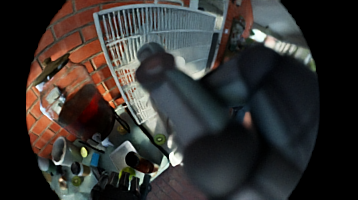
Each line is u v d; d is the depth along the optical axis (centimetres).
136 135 42.4
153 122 49.8
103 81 38.4
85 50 23.2
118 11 12.3
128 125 45.6
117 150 36.1
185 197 75.9
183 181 89.6
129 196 9.5
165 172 96.7
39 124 13.3
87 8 12.9
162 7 17.4
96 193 7.2
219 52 139.5
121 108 52.6
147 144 40.0
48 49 9.5
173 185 86.2
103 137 25.9
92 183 23.4
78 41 18.7
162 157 36.5
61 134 26.3
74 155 24.5
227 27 105.5
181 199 74.3
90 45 23.7
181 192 80.4
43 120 15.4
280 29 175.4
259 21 277.7
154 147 39.2
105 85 40.2
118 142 39.2
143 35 20.8
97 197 6.8
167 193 79.3
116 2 19.0
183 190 82.1
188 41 32.0
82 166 22.3
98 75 34.3
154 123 49.4
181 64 38.2
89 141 16.6
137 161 17.7
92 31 20.8
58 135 24.6
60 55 15.2
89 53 25.4
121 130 39.3
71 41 16.3
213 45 107.6
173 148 41.1
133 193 10.6
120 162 32.8
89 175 25.5
